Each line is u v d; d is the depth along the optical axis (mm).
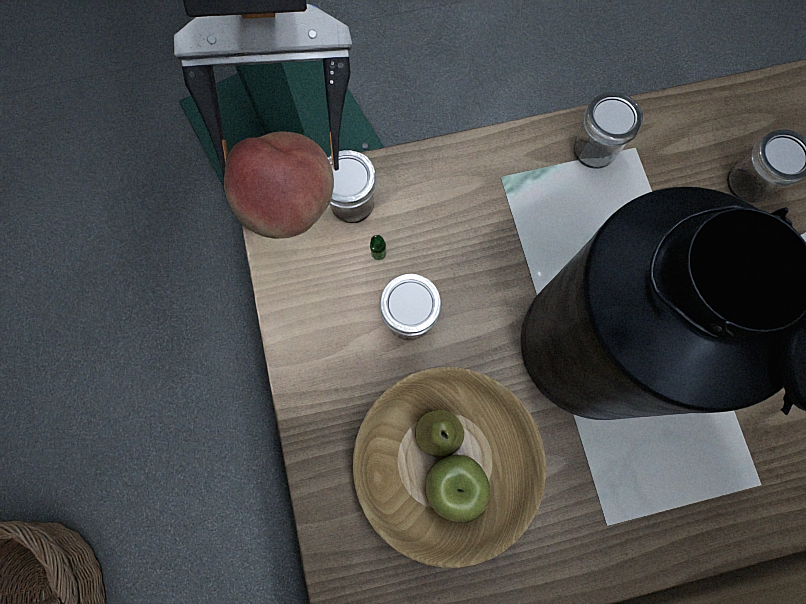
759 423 694
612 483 676
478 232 757
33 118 1636
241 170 373
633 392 466
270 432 1413
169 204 1567
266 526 1358
